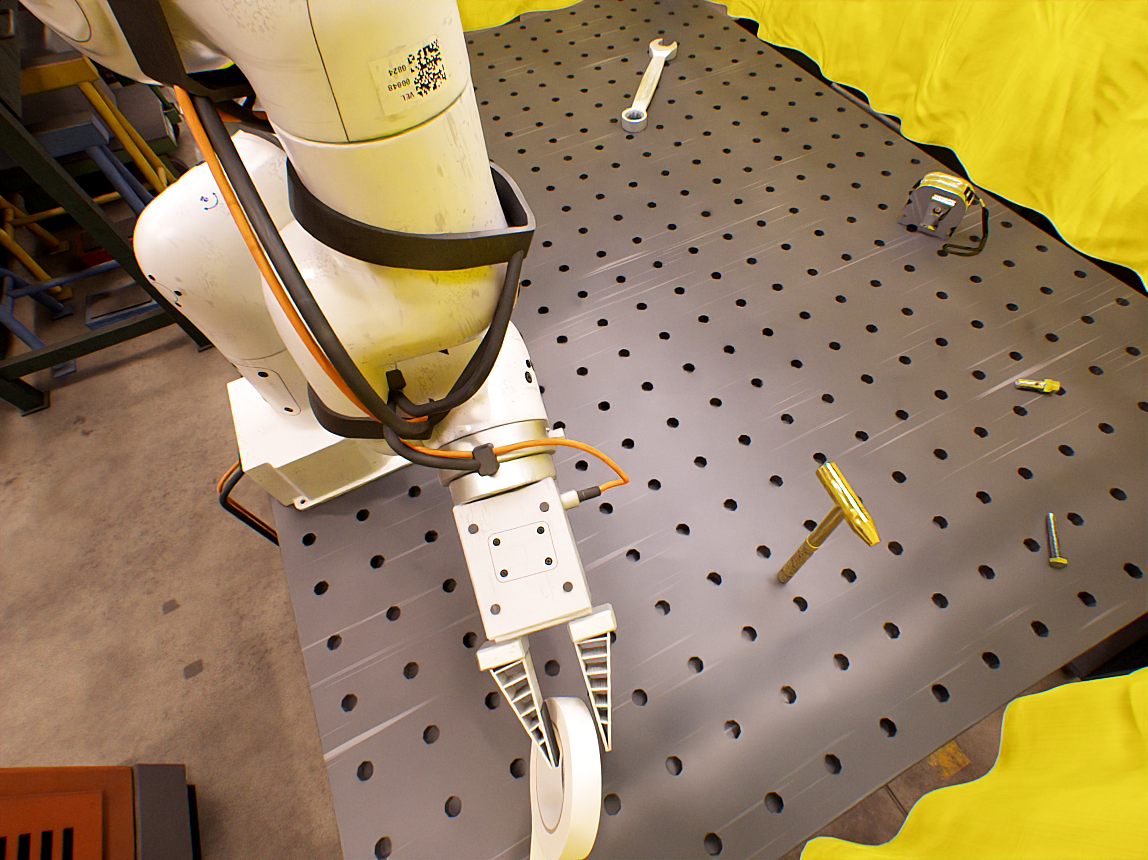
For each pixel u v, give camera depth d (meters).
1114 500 0.515
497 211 0.267
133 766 1.046
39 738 1.259
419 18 0.181
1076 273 0.671
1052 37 0.639
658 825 0.399
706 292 0.673
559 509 0.345
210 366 1.810
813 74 1.093
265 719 1.255
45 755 1.241
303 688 1.286
